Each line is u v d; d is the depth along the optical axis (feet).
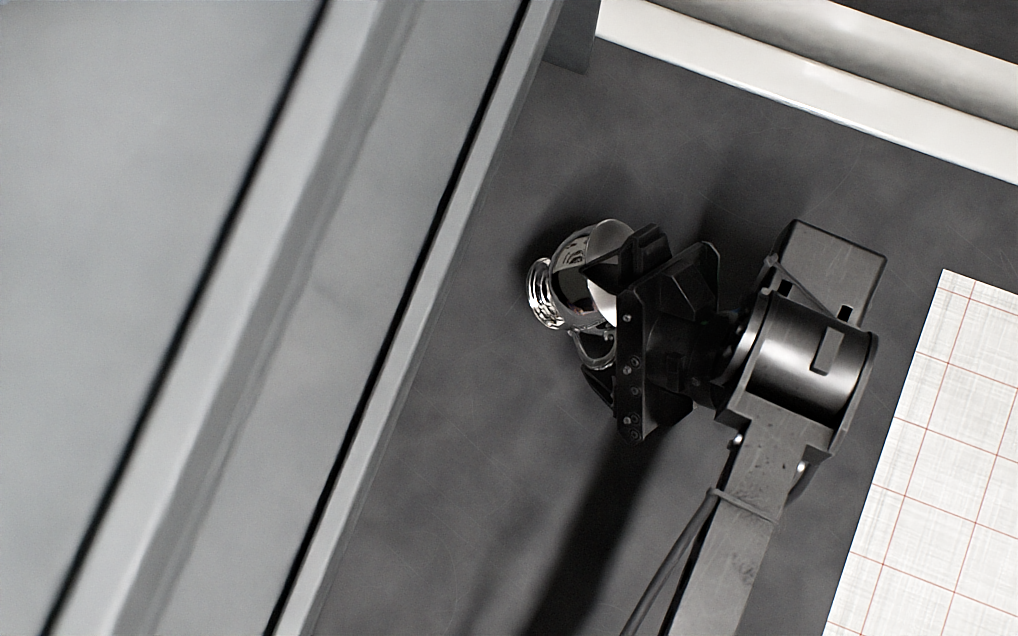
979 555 3.311
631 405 2.759
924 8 3.177
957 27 3.206
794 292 2.564
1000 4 3.047
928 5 3.158
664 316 2.746
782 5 3.443
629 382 2.737
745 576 2.230
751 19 3.577
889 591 3.292
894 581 3.297
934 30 3.257
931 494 3.338
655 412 2.849
